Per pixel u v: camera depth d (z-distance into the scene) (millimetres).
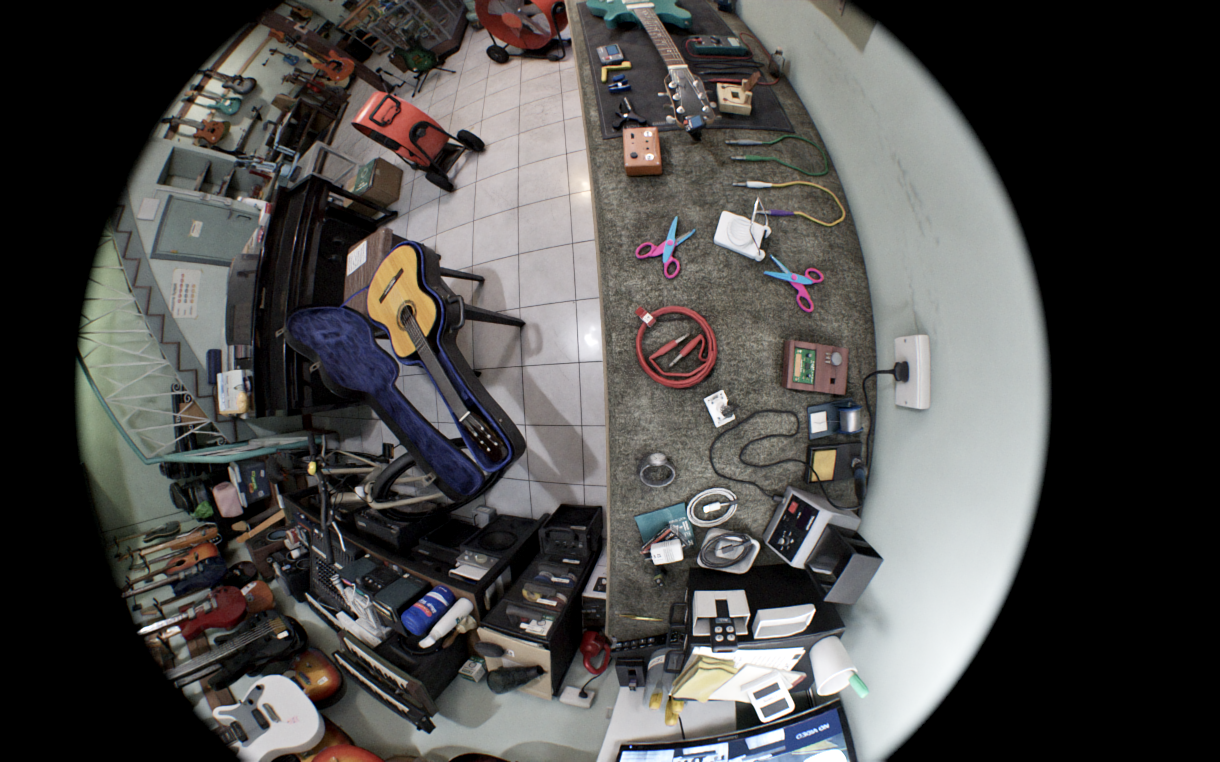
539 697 782
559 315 1463
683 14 346
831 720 183
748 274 491
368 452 2063
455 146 1574
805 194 420
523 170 1471
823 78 238
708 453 544
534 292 1499
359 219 1711
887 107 133
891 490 333
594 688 821
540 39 1230
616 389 597
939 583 139
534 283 1496
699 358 532
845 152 316
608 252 581
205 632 437
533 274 1494
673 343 539
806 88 315
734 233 473
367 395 900
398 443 1918
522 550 1230
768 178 445
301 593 1011
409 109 1037
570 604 959
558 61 1320
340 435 2206
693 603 432
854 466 376
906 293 281
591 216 1369
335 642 866
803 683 265
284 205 1110
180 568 579
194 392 1209
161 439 1109
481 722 637
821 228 419
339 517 1502
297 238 1117
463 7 1326
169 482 1133
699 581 505
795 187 426
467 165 1599
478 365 1639
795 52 256
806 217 426
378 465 1614
